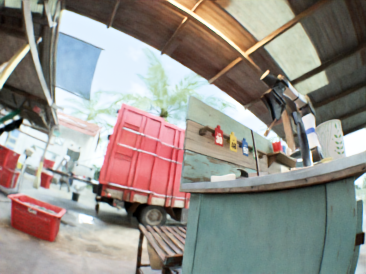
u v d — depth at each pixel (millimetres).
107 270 749
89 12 1358
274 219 270
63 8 1158
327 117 2328
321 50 1279
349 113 1953
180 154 3298
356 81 1330
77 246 956
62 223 1364
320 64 1469
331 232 146
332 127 238
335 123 235
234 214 371
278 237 240
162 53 1891
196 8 1255
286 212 253
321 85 1776
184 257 447
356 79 1304
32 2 956
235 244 322
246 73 2054
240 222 343
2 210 660
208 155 697
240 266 273
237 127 908
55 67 2162
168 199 2795
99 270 707
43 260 473
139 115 2972
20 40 1124
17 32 952
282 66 1756
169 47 1908
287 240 219
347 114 1997
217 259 341
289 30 1256
